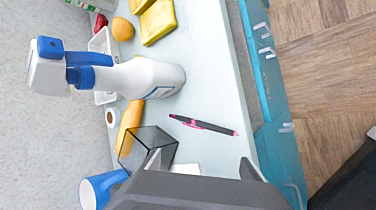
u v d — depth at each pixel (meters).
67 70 0.183
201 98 0.283
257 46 0.506
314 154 0.863
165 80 0.259
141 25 0.345
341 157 0.796
